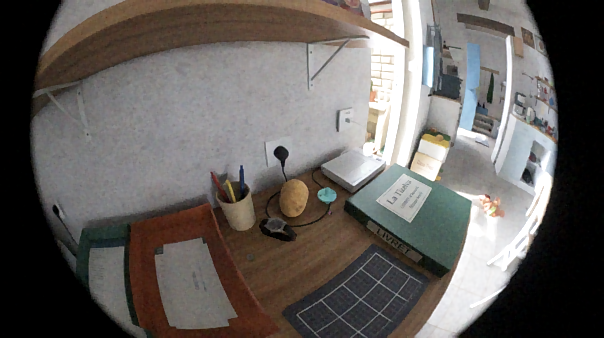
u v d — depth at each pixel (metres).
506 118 0.943
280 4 0.145
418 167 1.393
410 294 0.134
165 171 0.310
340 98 0.569
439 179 1.279
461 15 1.188
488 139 1.934
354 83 0.593
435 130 1.458
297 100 0.469
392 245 0.257
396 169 0.466
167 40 0.185
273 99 0.426
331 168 0.509
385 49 1.933
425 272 0.166
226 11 0.138
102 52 0.095
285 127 0.473
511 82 0.736
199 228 0.317
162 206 0.316
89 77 0.141
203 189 0.379
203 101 0.329
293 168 0.536
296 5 0.155
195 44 0.274
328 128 0.576
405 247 0.227
